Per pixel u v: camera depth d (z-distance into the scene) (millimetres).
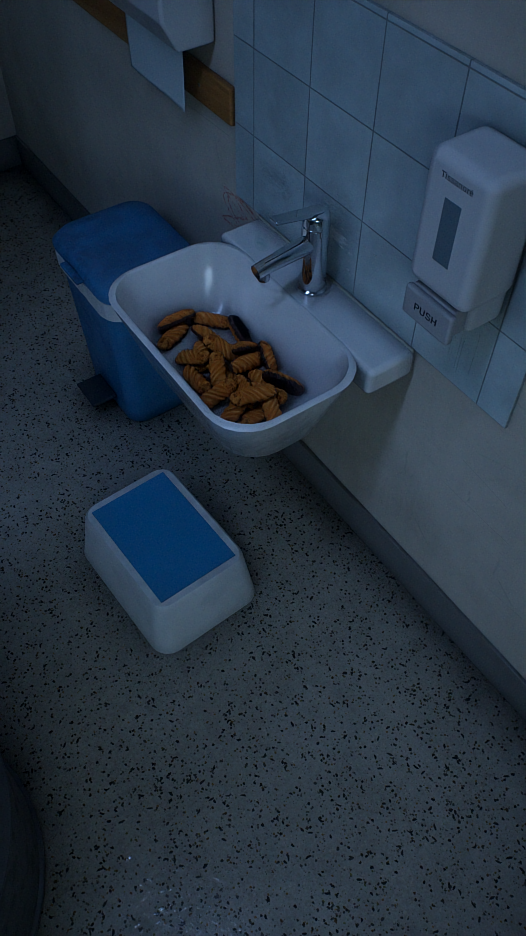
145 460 1913
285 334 1401
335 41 1119
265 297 1420
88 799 1435
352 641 1631
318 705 1548
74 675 1579
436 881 1360
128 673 1583
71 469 1893
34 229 2464
